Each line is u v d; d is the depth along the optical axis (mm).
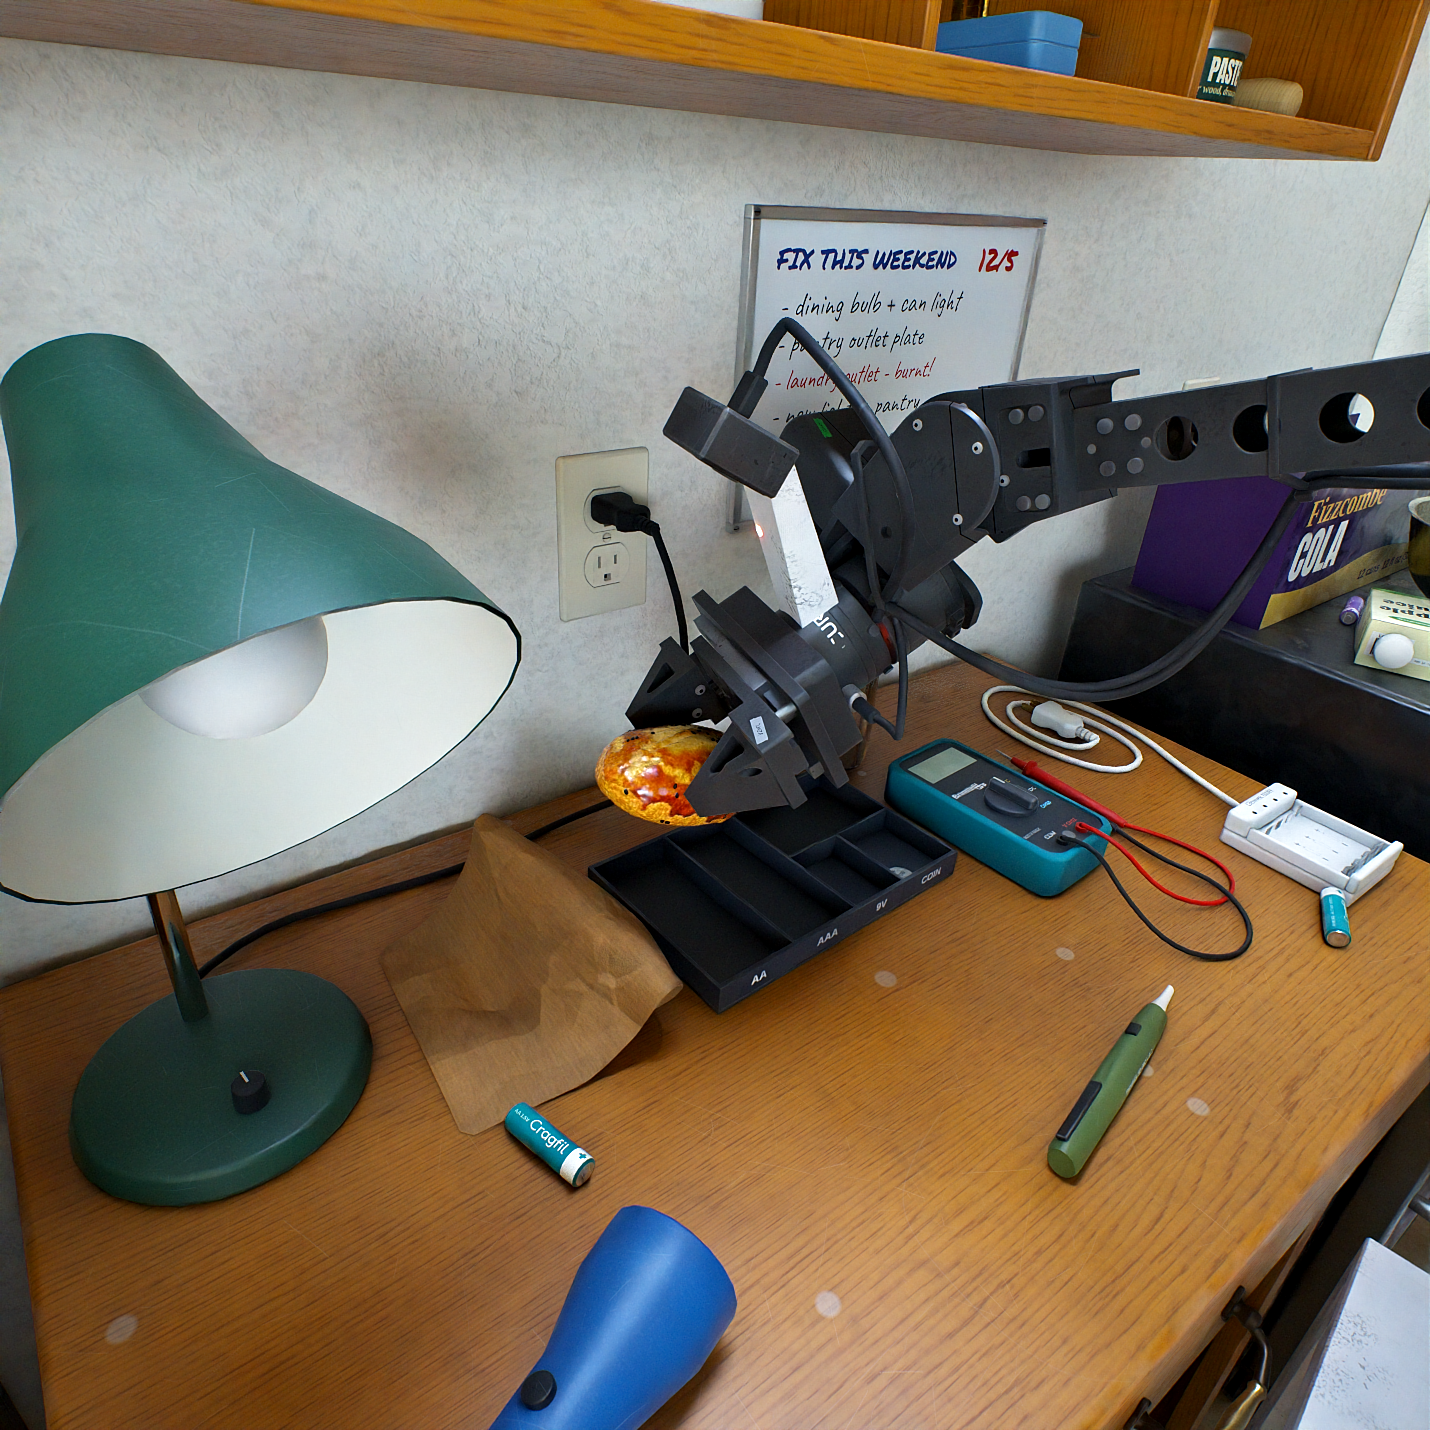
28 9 286
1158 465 358
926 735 820
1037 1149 469
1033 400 370
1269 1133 485
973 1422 364
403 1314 386
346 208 479
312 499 225
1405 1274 532
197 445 236
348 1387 362
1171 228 893
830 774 460
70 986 526
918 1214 436
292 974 520
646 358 617
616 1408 327
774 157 612
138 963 543
